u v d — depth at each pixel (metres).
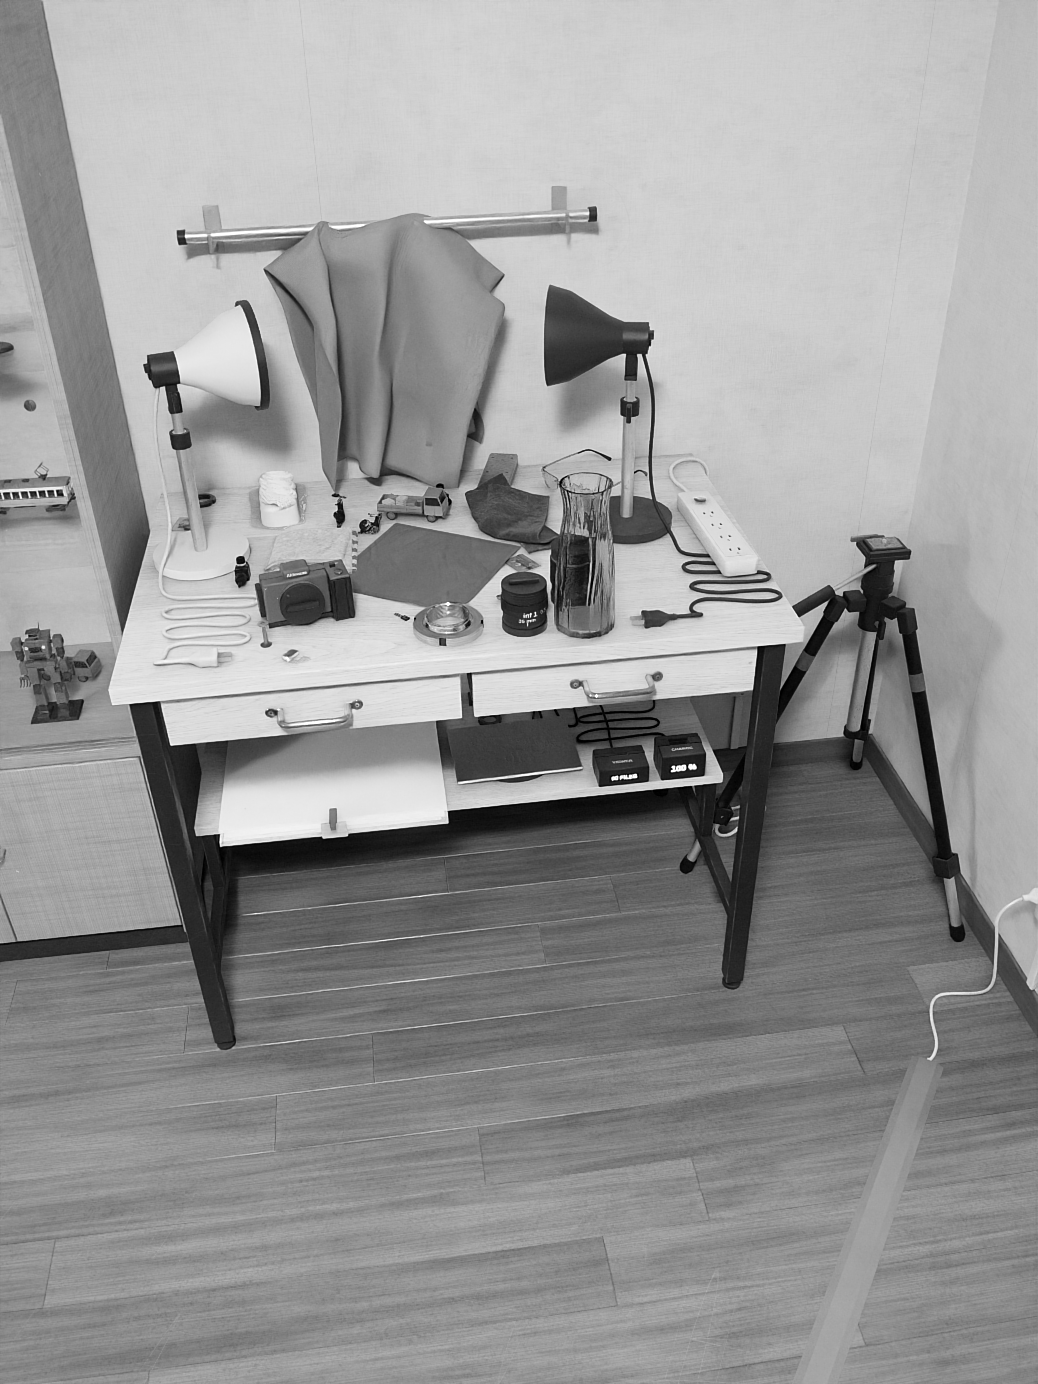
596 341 1.633
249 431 1.933
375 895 2.191
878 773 2.438
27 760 1.820
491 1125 1.778
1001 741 1.934
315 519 1.862
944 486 2.049
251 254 1.779
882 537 1.897
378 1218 1.655
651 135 1.760
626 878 2.214
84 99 1.631
